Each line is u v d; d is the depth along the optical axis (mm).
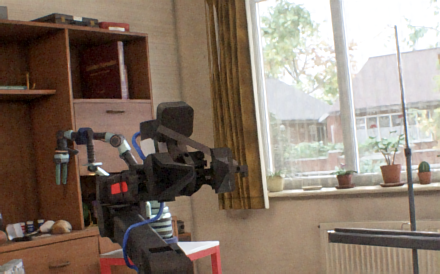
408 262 3569
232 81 4046
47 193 3467
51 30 3285
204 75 4393
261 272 4243
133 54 3812
